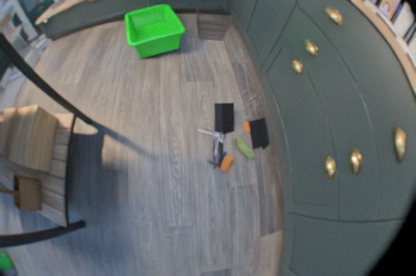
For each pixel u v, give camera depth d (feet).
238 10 3.665
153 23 4.329
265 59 2.704
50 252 1.135
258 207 2.089
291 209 1.619
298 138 1.823
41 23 3.401
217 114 2.760
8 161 1.541
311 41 1.331
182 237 1.887
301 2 1.262
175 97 3.123
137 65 3.558
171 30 4.012
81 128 2.776
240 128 2.811
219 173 2.430
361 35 0.503
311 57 1.410
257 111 2.979
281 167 2.372
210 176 2.410
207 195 2.255
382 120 0.377
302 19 1.380
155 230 1.939
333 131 1.097
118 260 1.529
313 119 1.502
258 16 2.659
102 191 2.212
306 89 1.609
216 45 3.906
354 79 0.762
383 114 0.367
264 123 2.630
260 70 2.982
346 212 0.558
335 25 0.832
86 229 1.775
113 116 2.919
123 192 2.241
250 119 2.896
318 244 0.723
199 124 2.854
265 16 2.384
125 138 2.712
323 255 0.505
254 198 2.179
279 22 1.959
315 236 0.865
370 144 0.511
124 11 4.269
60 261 1.091
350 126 0.829
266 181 2.310
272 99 2.588
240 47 3.909
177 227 1.981
